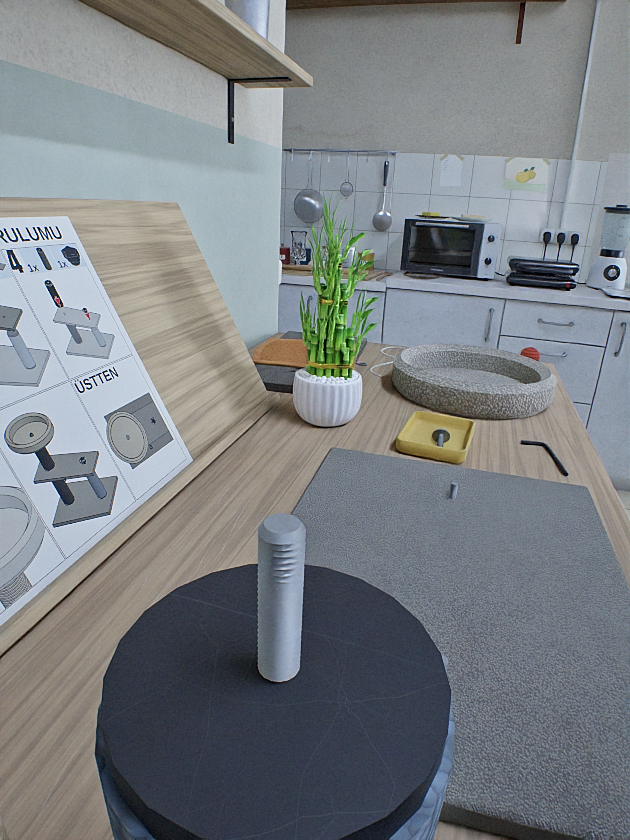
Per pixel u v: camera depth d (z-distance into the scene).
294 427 0.746
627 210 2.224
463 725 0.296
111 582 0.424
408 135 2.621
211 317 0.751
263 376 0.913
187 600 0.113
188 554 0.464
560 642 0.358
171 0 0.537
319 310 0.668
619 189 2.433
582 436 0.761
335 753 0.081
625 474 2.319
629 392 2.197
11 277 0.459
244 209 1.031
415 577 0.421
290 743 0.083
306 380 0.722
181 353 0.658
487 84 2.441
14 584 0.376
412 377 0.847
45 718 0.305
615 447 2.292
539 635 0.364
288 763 0.079
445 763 0.088
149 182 0.722
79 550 0.436
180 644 0.101
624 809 0.249
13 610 0.369
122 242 0.620
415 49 2.475
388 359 1.112
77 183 0.590
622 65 2.255
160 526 0.503
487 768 0.271
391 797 0.075
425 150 2.623
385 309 2.382
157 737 0.082
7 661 0.342
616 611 0.389
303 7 2.526
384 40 2.499
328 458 0.617
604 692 0.318
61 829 0.247
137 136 0.679
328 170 2.792
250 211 1.059
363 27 2.504
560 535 0.484
